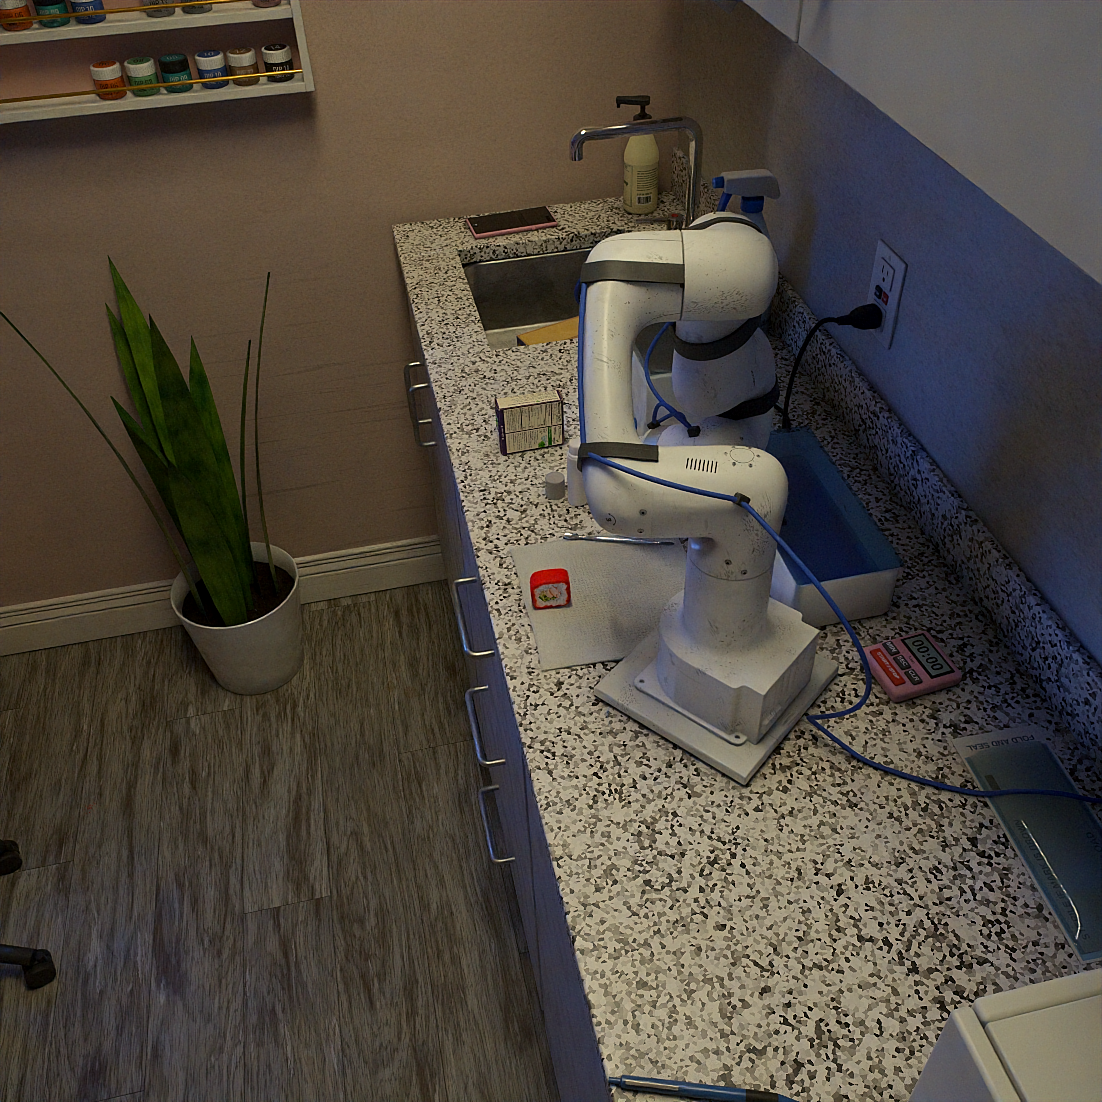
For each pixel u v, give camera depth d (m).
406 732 2.209
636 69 1.868
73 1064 1.727
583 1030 1.042
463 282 1.764
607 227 1.899
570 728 1.070
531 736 1.064
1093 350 0.945
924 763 1.026
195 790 2.117
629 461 0.900
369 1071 1.705
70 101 1.666
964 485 1.193
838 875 0.941
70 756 2.189
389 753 2.171
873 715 1.071
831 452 1.394
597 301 0.926
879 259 1.287
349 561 2.446
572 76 1.852
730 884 0.937
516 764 1.311
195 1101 1.679
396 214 1.944
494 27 1.771
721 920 0.912
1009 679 1.101
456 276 1.780
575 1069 1.214
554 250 1.895
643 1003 0.861
